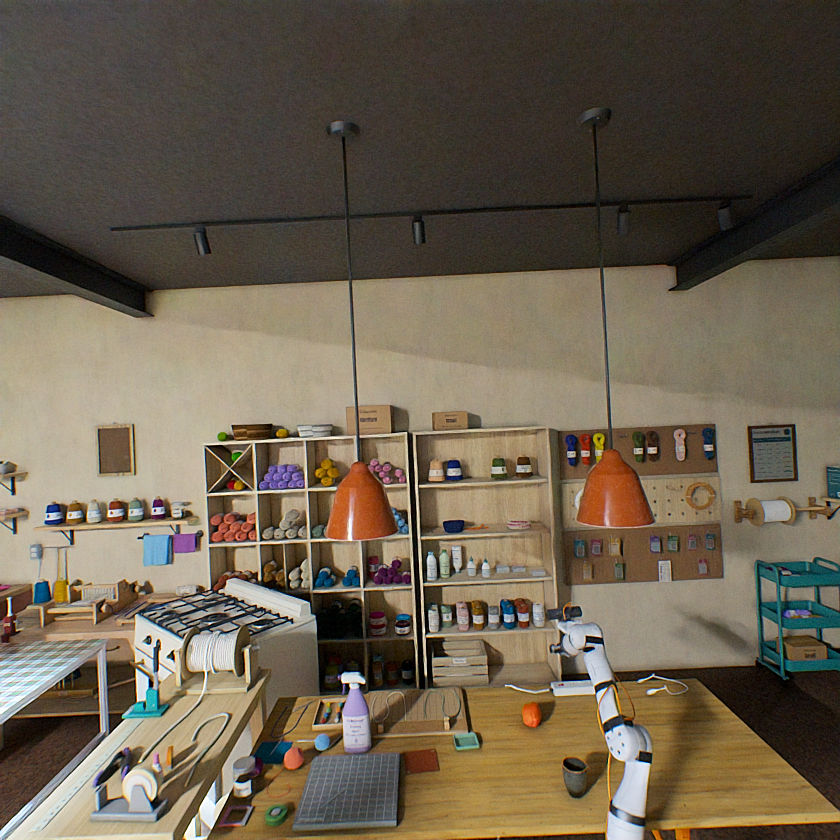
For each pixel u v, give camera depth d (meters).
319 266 3.416
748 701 3.286
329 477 3.519
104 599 3.287
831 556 3.745
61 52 1.416
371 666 3.705
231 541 3.519
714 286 3.767
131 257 3.068
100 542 3.771
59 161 1.971
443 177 2.252
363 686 3.503
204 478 3.469
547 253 3.377
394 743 1.863
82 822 1.395
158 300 3.785
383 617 3.499
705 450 3.655
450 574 3.637
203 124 1.779
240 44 1.419
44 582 3.603
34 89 1.560
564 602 3.751
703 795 1.540
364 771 1.694
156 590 3.766
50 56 1.429
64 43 1.385
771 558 3.747
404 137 1.922
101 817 1.393
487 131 1.909
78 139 1.832
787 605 3.711
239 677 2.135
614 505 1.736
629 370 3.764
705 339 3.764
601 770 1.670
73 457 3.777
